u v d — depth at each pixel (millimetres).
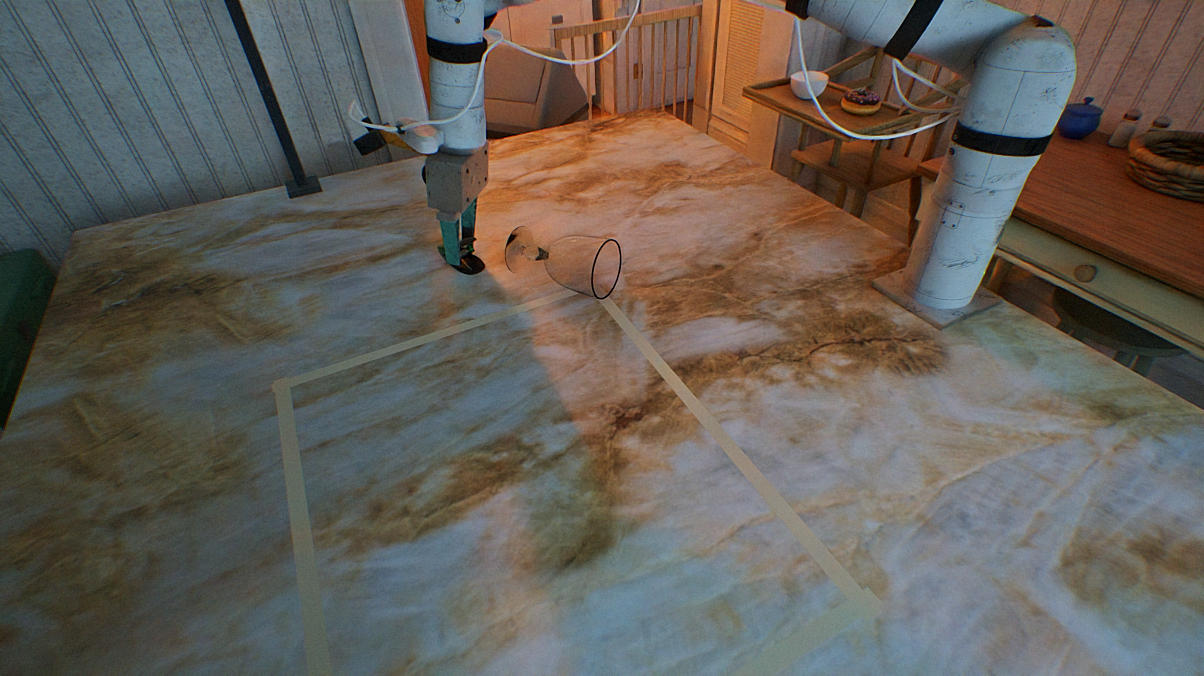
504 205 1079
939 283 774
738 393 697
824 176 2427
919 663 465
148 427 683
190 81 1320
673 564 535
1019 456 615
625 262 921
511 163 1221
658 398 694
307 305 858
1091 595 502
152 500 605
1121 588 506
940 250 751
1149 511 562
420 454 641
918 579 517
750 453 628
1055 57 588
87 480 627
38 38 1171
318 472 626
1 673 480
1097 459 609
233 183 1474
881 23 660
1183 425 640
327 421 682
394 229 1023
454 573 534
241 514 589
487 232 1005
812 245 943
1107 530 548
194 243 1006
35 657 489
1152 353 1339
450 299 859
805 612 498
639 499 589
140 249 996
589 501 589
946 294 779
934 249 757
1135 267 1084
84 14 1182
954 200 711
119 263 963
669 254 935
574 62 815
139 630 503
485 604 512
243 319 837
